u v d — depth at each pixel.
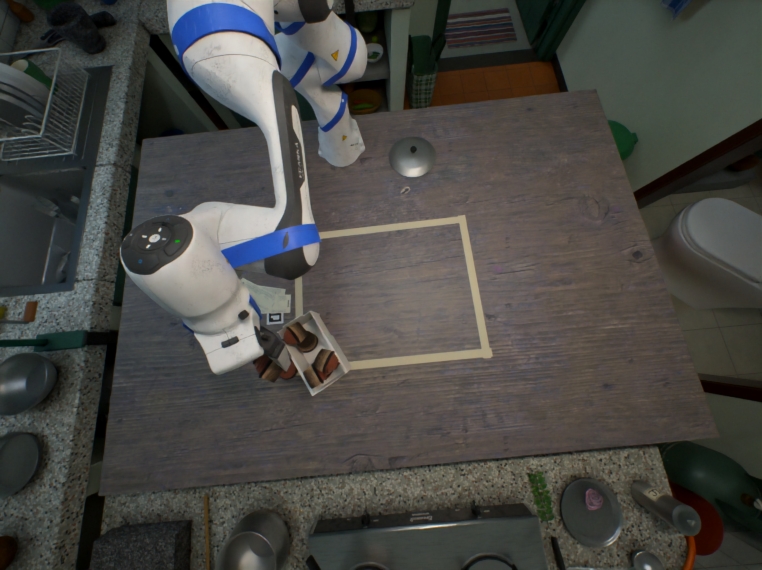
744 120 1.048
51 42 1.118
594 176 0.905
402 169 0.919
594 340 0.785
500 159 0.933
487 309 0.816
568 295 0.817
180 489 0.839
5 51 1.112
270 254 0.308
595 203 0.883
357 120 0.992
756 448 1.106
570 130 0.949
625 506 0.787
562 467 0.815
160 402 0.788
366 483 0.824
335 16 0.540
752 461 1.122
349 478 0.829
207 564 0.775
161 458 0.754
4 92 0.842
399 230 0.886
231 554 0.761
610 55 1.583
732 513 0.991
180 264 0.241
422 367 0.785
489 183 0.913
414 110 0.993
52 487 0.745
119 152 1.008
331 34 0.534
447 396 0.764
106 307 0.906
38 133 0.953
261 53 0.277
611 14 1.552
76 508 0.769
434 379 0.776
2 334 0.850
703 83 1.163
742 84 1.044
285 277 0.336
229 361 0.322
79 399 0.803
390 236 0.882
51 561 0.706
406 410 0.760
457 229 0.879
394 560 0.706
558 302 0.813
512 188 0.906
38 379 0.811
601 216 0.872
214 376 0.800
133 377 0.808
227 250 0.314
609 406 0.743
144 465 0.751
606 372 0.764
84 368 0.824
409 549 0.711
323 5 0.350
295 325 0.715
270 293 0.851
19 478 0.750
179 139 1.001
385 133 0.974
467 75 2.077
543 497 0.799
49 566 0.703
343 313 0.829
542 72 2.058
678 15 1.230
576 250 0.849
